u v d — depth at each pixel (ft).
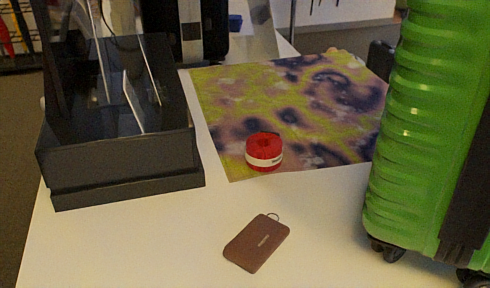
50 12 2.375
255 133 3.119
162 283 2.032
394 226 1.798
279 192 2.592
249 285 2.019
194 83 3.898
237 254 2.101
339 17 14.538
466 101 1.393
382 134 1.676
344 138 3.093
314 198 2.543
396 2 15.686
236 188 2.627
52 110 2.483
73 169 2.361
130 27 5.573
